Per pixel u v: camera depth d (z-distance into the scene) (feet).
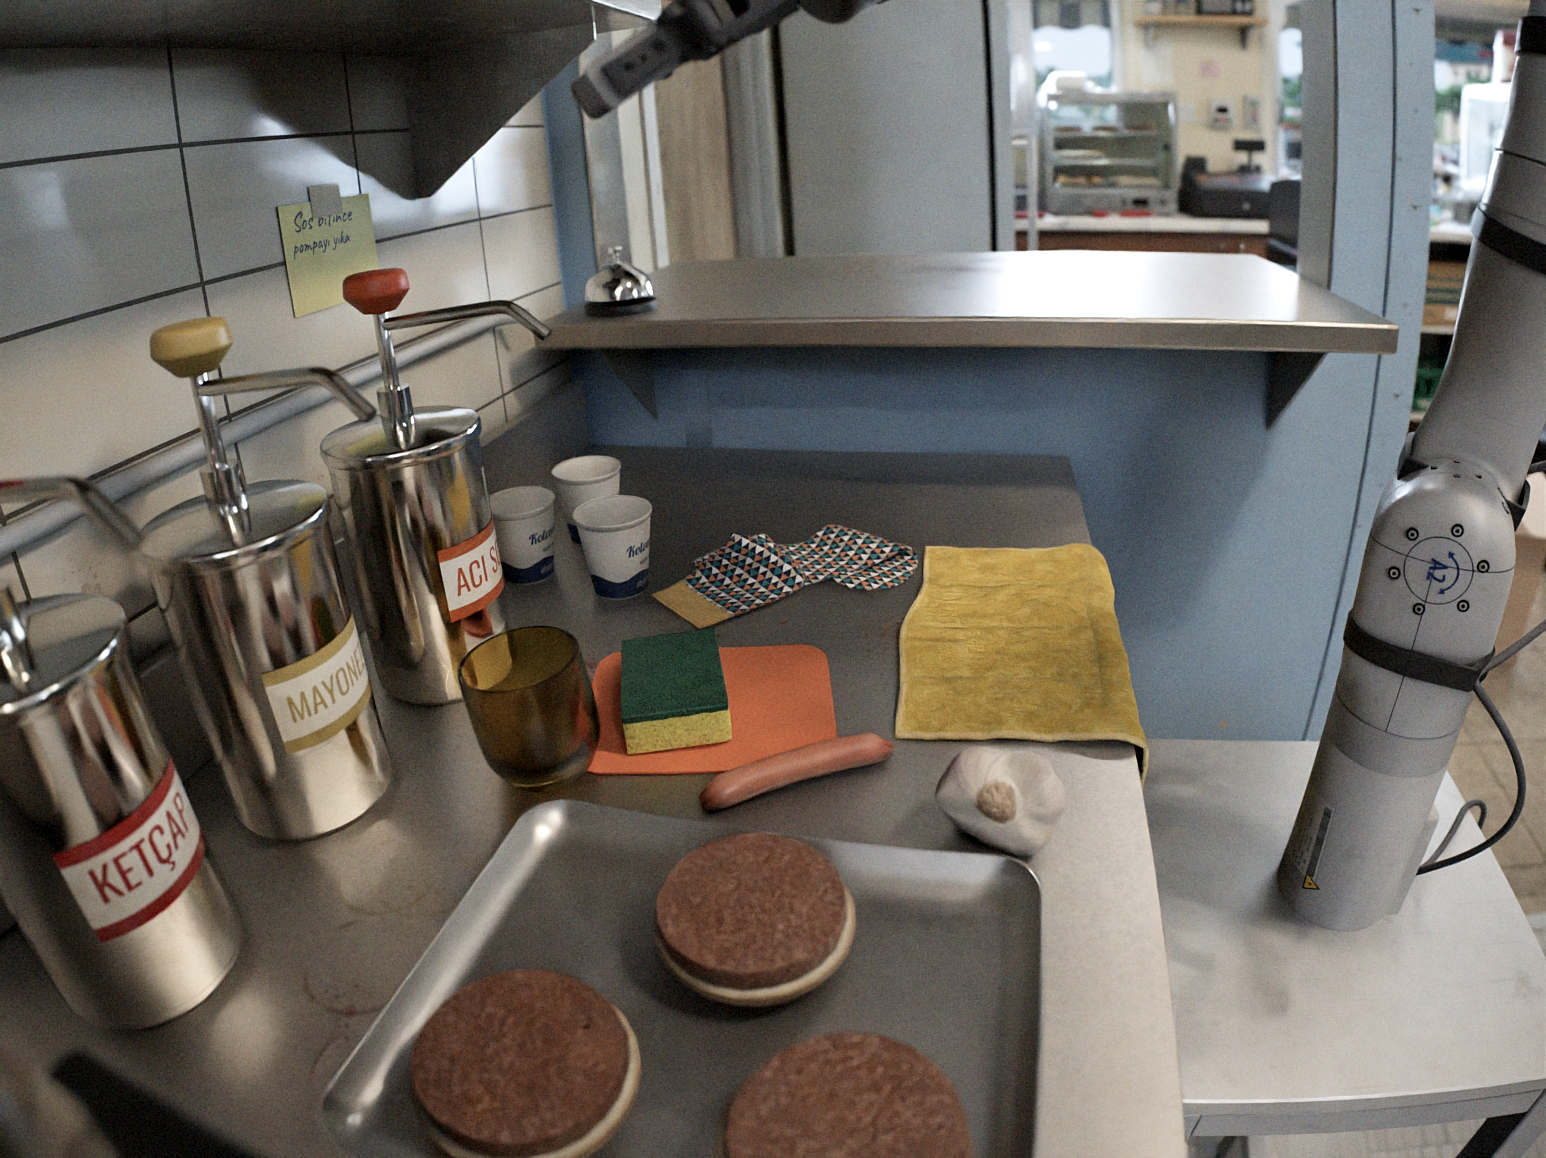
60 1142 0.250
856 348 3.486
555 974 1.155
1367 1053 1.253
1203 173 11.006
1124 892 1.310
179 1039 1.124
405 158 2.651
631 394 3.858
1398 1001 1.337
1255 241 10.272
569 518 2.878
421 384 2.791
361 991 1.250
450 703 2.060
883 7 6.962
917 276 3.516
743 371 3.665
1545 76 1.035
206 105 1.872
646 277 3.209
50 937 1.030
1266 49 10.935
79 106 1.535
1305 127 2.906
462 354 3.018
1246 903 1.714
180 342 1.381
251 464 2.087
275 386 1.390
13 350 1.440
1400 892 1.531
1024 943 1.213
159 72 1.725
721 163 7.330
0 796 0.953
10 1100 0.249
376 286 1.843
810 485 3.242
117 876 1.065
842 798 1.650
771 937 1.198
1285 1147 2.748
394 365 1.962
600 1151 0.970
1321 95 2.708
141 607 1.750
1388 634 1.402
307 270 2.255
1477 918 1.452
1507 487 1.345
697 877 1.331
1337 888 1.548
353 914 1.417
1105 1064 1.009
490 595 2.070
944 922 1.306
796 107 7.470
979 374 3.363
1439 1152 2.413
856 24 7.078
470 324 2.993
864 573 2.528
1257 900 1.713
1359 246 2.733
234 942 1.280
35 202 1.462
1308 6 2.711
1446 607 1.299
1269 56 10.952
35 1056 1.041
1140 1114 0.920
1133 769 1.602
